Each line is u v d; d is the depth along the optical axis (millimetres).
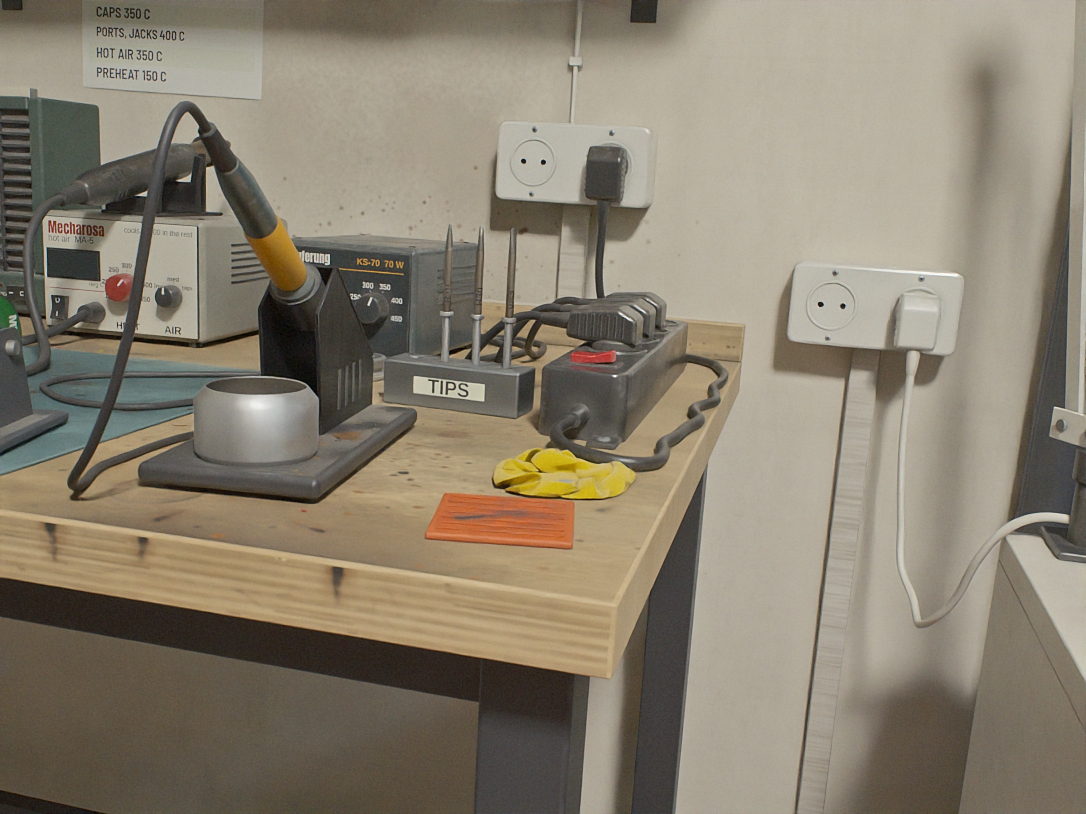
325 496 497
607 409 632
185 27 1093
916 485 995
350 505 485
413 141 1056
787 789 1083
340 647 466
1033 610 662
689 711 1094
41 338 751
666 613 985
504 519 464
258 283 959
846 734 1057
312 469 493
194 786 1270
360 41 1050
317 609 419
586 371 632
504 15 1010
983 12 909
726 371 882
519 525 457
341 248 840
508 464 549
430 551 430
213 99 1101
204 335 878
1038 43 903
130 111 1127
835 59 945
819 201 970
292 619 422
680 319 991
